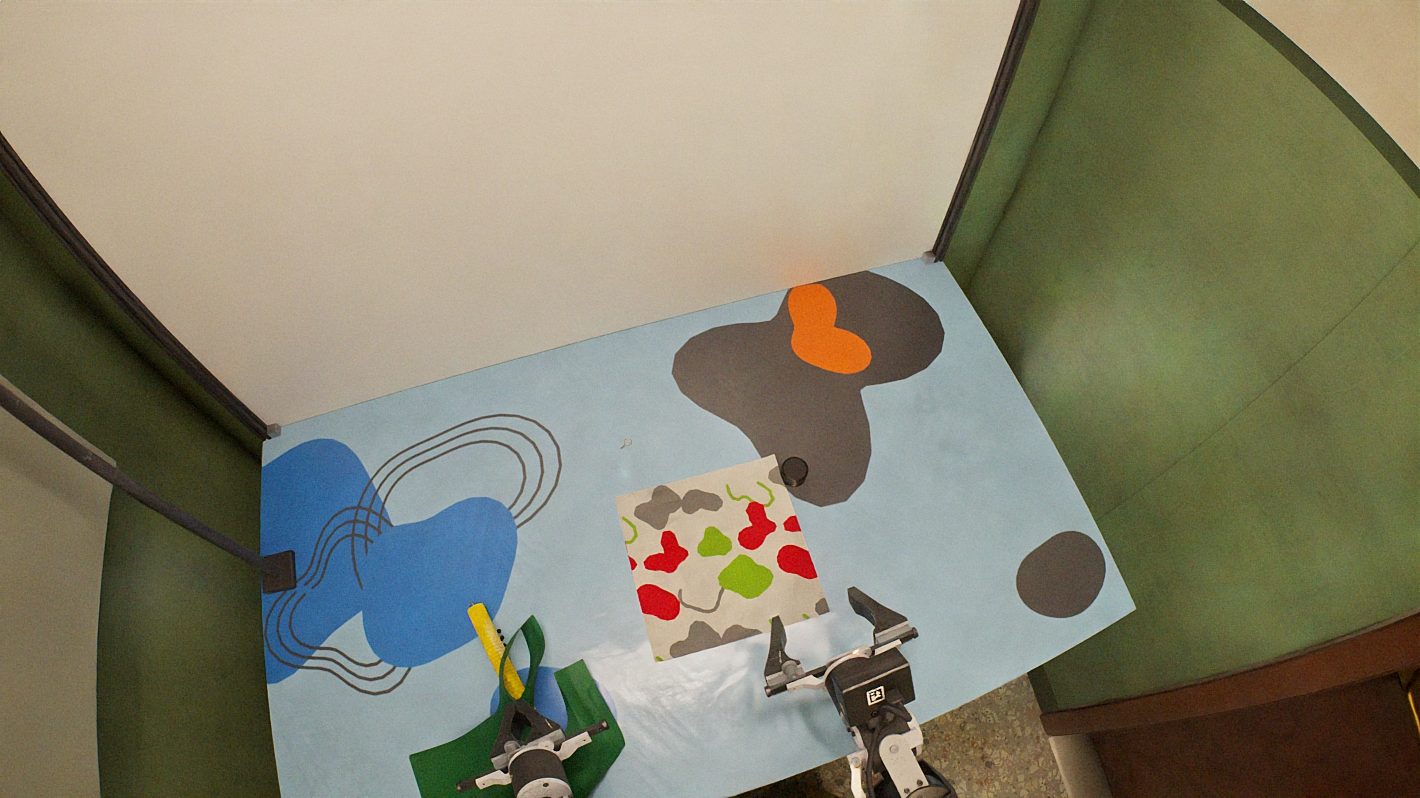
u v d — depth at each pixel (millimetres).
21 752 335
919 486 894
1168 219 793
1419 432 428
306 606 794
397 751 697
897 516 871
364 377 926
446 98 603
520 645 781
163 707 680
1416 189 384
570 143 708
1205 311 763
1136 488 987
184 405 961
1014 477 897
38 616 430
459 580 825
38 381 588
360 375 919
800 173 862
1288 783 692
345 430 947
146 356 854
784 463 895
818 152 837
